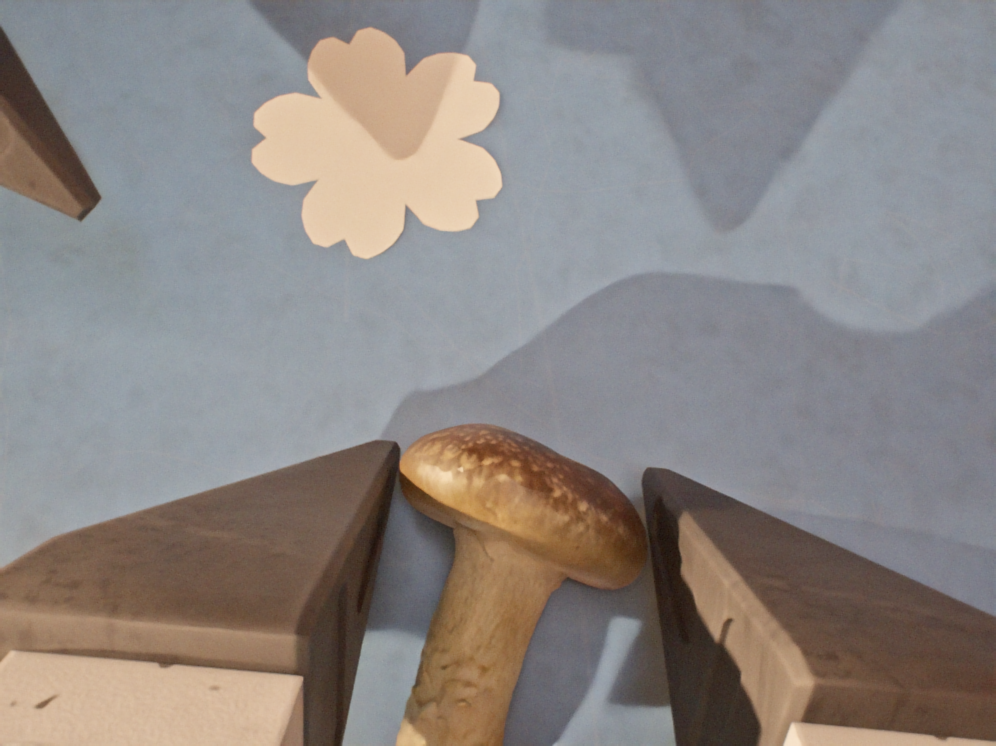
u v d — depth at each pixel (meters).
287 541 0.073
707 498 0.104
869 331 0.135
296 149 0.138
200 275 0.132
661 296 0.135
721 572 0.079
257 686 0.057
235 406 0.126
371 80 0.142
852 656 0.061
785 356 0.133
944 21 0.152
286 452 0.125
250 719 0.055
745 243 0.138
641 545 0.102
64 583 0.060
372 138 0.139
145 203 0.135
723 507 0.100
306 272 0.133
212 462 0.124
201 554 0.068
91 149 0.137
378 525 0.104
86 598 0.058
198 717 0.054
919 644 0.065
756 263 0.137
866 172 0.143
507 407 0.129
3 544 0.119
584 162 0.141
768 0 0.152
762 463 0.128
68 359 0.127
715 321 0.134
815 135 0.145
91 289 0.130
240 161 0.137
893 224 0.141
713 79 0.146
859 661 0.061
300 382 0.128
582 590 0.122
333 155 0.138
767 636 0.065
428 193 0.137
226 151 0.138
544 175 0.140
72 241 0.132
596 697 0.118
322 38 0.145
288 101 0.140
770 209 0.140
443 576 0.121
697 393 0.131
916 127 0.146
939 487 0.129
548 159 0.141
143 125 0.138
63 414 0.125
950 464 0.130
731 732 0.071
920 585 0.079
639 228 0.138
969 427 0.132
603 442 0.128
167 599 0.059
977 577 0.125
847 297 0.137
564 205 0.138
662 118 0.144
